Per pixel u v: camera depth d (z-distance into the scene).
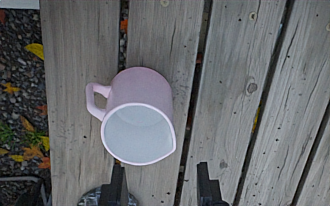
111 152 0.415
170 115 0.410
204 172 0.283
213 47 0.446
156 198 0.554
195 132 0.502
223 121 0.497
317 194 0.573
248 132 0.508
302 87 0.480
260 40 0.446
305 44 0.453
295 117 0.502
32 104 1.333
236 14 0.429
